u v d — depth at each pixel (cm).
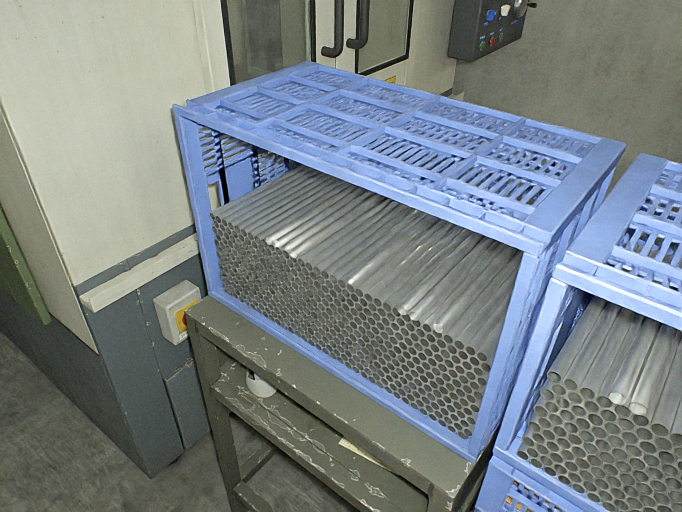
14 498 150.3
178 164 113.2
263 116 78.6
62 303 117.1
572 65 211.0
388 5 204.1
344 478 94.5
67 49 85.9
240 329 96.9
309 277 82.1
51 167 91.4
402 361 77.6
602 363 53.2
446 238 86.3
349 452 98.7
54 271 108.6
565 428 55.0
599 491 56.6
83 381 143.4
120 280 110.2
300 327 91.1
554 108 223.6
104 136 97.1
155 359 131.2
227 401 108.8
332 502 150.7
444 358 71.3
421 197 58.4
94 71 90.9
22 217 104.6
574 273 45.3
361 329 80.7
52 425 170.1
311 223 86.9
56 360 153.8
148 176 108.2
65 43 85.3
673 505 51.3
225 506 149.3
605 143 71.5
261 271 90.4
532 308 63.5
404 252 82.9
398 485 93.6
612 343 55.5
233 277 98.4
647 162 63.3
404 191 59.4
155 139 106.1
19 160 89.1
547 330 50.0
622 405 49.1
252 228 88.4
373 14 210.2
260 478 156.3
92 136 95.2
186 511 148.0
